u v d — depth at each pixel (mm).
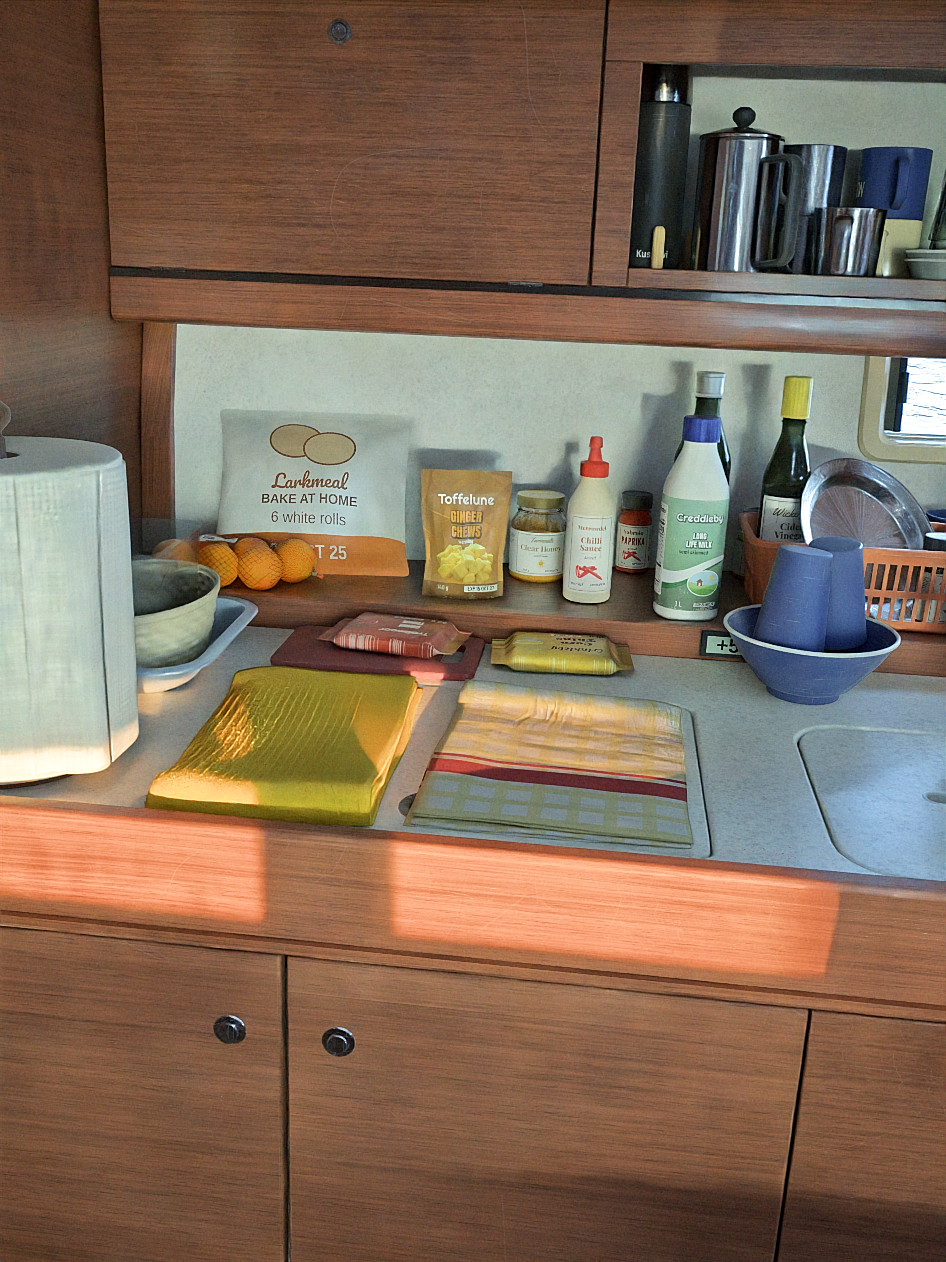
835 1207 881
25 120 1186
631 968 837
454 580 1389
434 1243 935
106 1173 955
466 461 1550
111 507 921
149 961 891
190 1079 918
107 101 1342
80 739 919
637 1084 871
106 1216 968
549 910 832
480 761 1005
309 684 1128
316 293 1376
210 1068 913
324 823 886
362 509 1470
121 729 971
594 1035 863
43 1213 975
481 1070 884
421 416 1535
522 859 824
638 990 843
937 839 916
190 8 1304
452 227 1337
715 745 1077
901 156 1381
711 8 1244
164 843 854
